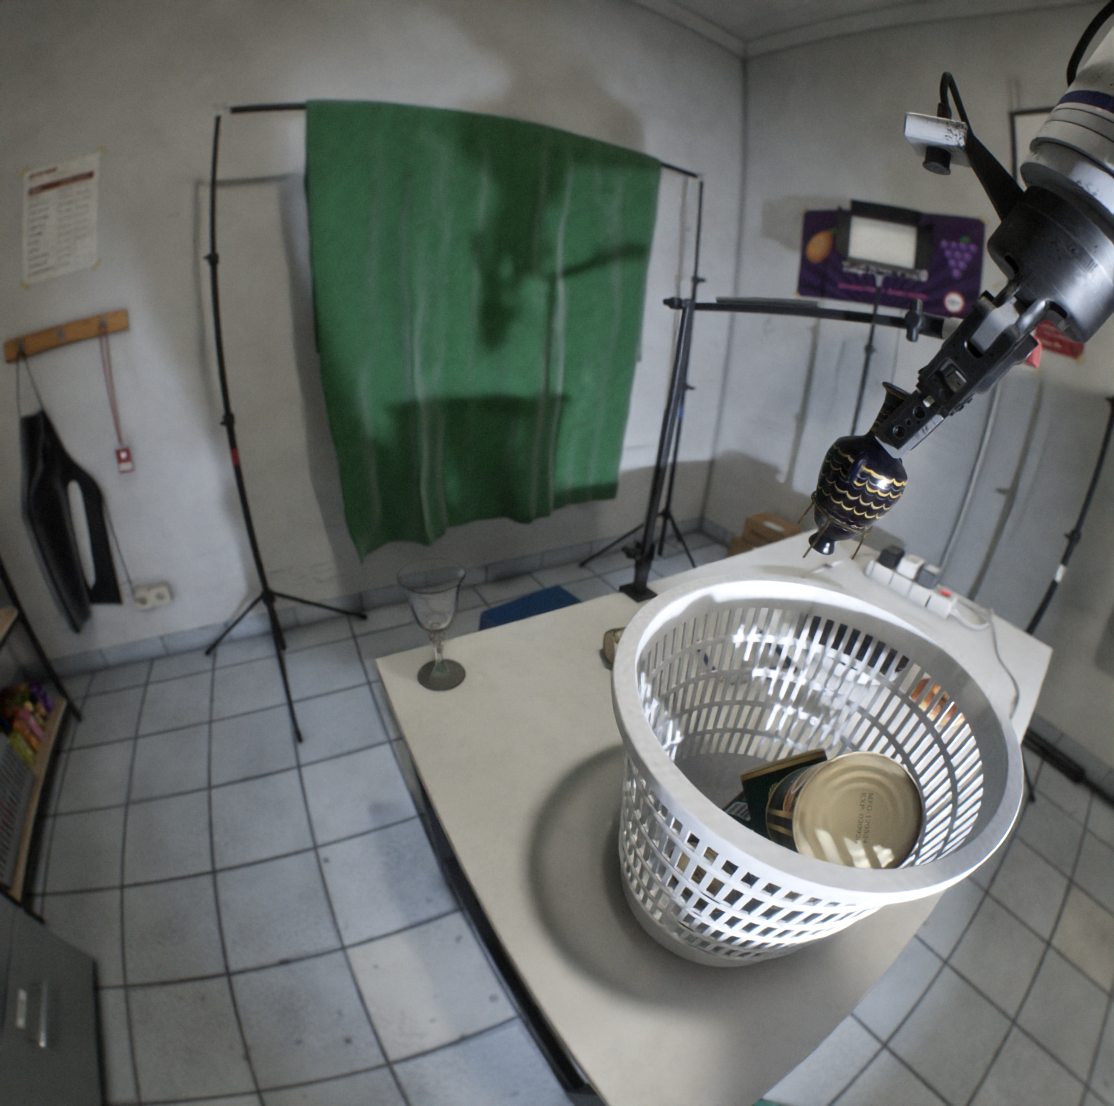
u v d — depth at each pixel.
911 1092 0.378
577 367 1.695
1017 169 0.539
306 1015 0.634
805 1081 0.490
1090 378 0.905
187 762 1.195
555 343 1.589
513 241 1.381
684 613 0.378
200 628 1.670
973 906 0.754
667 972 0.307
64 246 0.861
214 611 1.677
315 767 1.271
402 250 1.231
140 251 1.027
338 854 1.027
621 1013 0.275
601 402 1.828
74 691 1.335
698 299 2.172
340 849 1.041
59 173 0.722
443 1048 0.622
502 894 0.380
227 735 1.324
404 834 1.109
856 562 1.019
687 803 0.202
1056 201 0.097
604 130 1.554
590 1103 0.361
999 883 0.784
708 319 2.257
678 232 1.945
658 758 0.227
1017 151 0.514
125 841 0.890
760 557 1.024
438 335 1.428
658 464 0.748
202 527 1.531
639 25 1.325
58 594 1.137
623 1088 0.213
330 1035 0.605
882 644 0.669
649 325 2.107
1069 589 1.115
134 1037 0.435
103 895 0.722
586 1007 0.281
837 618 0.382
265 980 0.684
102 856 0.820
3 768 0.776
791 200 1.778
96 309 1.026
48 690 1.298
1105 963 0.396
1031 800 0.990
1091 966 0.415
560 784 0.502
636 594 0.861
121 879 0.785
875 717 0.359
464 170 1.204
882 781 0.209
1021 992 0.469
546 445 1.750
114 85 0.663
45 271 0.858
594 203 1.414
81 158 0.743
